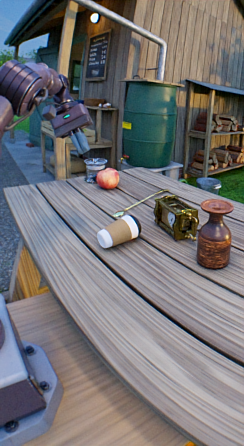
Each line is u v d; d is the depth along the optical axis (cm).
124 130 237.3
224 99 418.8
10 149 352.7
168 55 301.0
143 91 226.9
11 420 13.3
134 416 25.6
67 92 53.6
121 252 52.8
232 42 411.8
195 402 20.9
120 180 102.9
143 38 264.0
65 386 26.6
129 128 229.5
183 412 19.1
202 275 50.6
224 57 400.2
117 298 37.9
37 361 26.9
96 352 26.6
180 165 268.9
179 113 335.1
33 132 407.9
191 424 17.5
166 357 27.7
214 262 51.9
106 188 88.8
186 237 63.9
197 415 19.0
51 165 278.0
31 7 207.0
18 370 17.1
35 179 252.3
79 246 50.8
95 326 30.0
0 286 88.1
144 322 33.8
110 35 273.4
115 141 270.2
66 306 32.0
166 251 57.1
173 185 106.7
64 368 30.7
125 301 37.7
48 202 70.6
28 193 70.6
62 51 190.1
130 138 231.6
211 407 20.5
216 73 389.5
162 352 28.5
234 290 46.3
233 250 61.7
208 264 51.9
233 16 401.4
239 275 51.4
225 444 15.2
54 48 370.2
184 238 63.8
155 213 67.6
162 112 235.5
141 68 270.1
